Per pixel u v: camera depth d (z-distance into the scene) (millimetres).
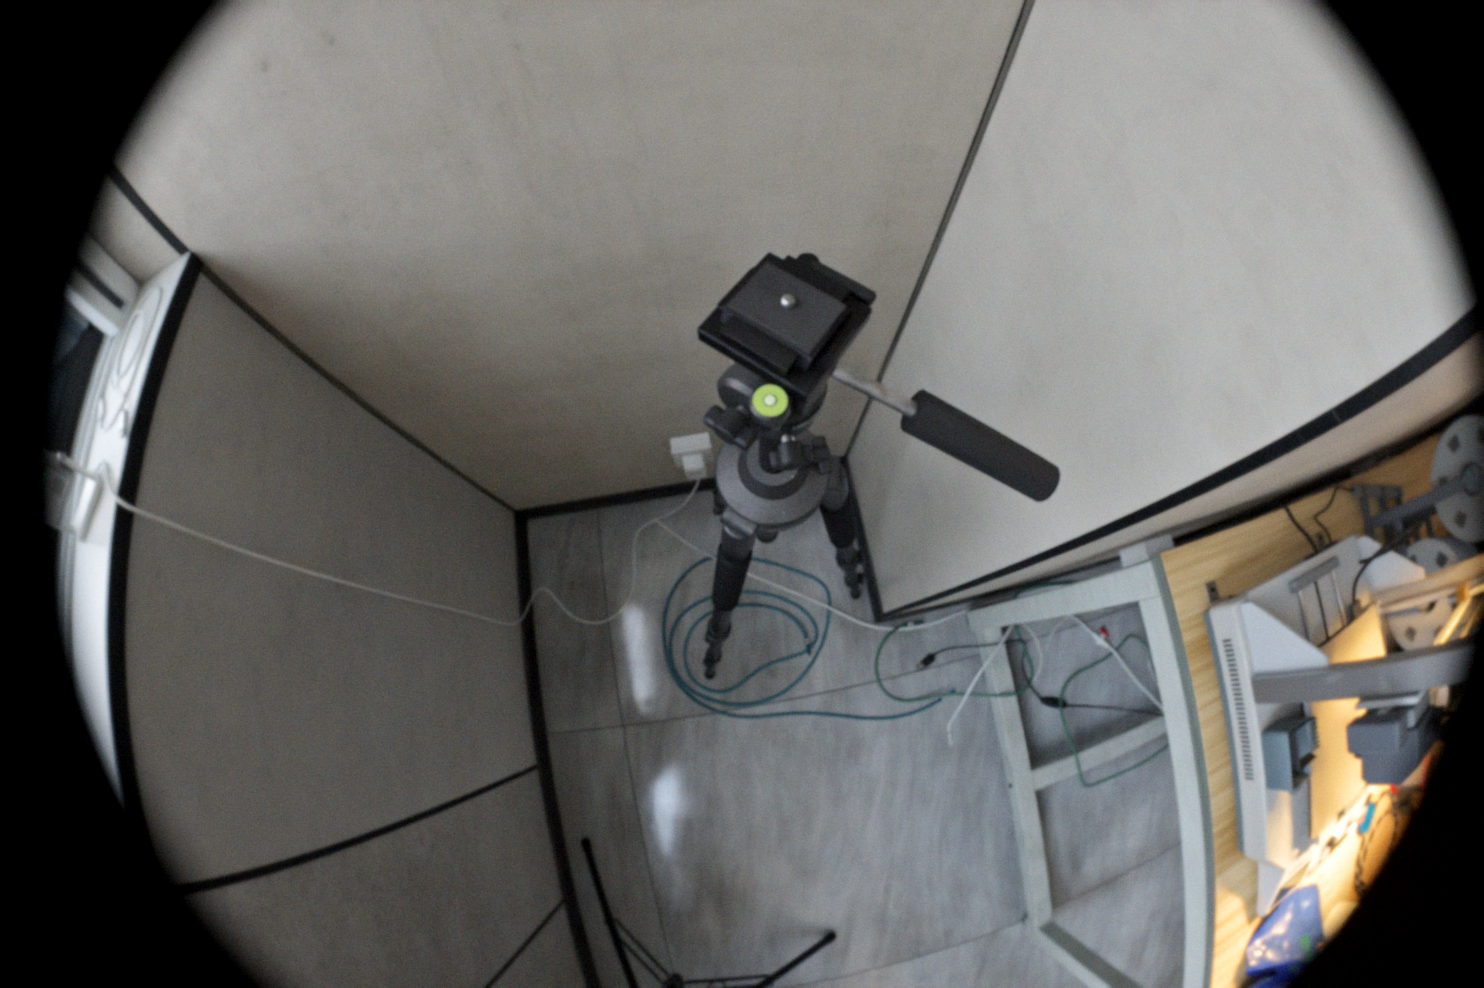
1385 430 327
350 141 332
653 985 948
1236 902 417
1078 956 758
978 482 655
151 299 318
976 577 698
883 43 371
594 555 1318
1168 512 375
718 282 650
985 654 1184
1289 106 159
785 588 1300
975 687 1229
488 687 957
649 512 1360
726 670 1234
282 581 477
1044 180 401
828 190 533
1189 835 513
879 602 1235
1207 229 250
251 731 366
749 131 445
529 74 340
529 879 863
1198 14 186
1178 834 1069
